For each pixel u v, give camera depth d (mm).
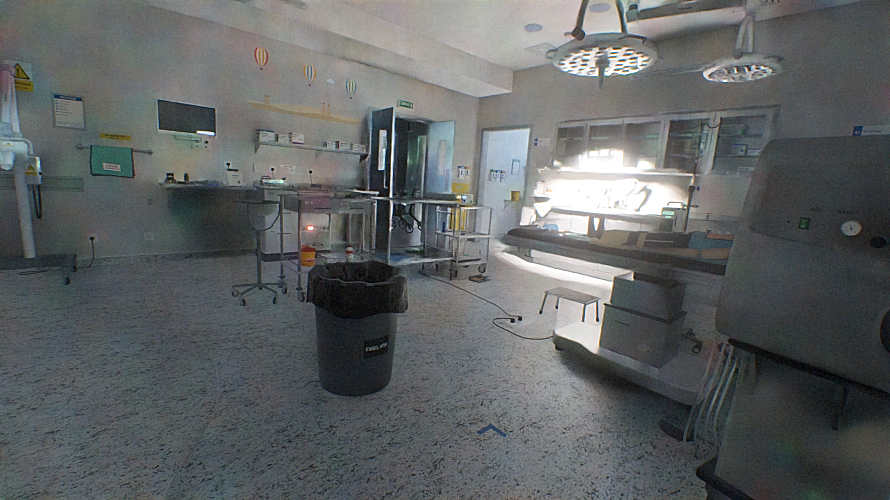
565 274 5037
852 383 903
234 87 4389
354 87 5365
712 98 4250
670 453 1616
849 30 3382
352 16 4362
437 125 6229
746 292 1062
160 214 4138
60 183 3544
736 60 2197
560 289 3386
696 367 2197
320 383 1965
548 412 1870
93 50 3540
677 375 2081
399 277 1876
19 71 3241
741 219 1090
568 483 1415
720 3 2361
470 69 5693
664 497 1371
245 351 2276
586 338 2536
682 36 4427
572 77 5532
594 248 2292
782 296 989
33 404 1618
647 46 1788
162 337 2372
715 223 3806
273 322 2750
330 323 1807
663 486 1425
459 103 6704
